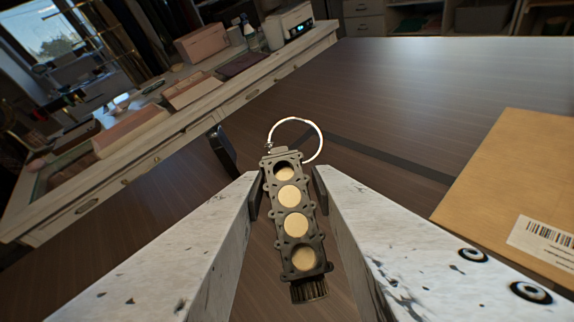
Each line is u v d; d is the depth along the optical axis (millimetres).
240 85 939
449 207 326
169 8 2248
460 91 502
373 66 706
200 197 511
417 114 491
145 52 2298
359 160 447
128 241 480
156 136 808
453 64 585
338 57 837
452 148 401
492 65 534
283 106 696
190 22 2474
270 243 376
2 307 453
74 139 957
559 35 1534
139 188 612
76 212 753
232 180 520
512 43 573
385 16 2125
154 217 510
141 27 2178
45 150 1019
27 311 426
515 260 260
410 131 462
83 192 729
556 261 248
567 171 311
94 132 986
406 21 2193
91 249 497
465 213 314
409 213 50
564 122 366
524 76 475
